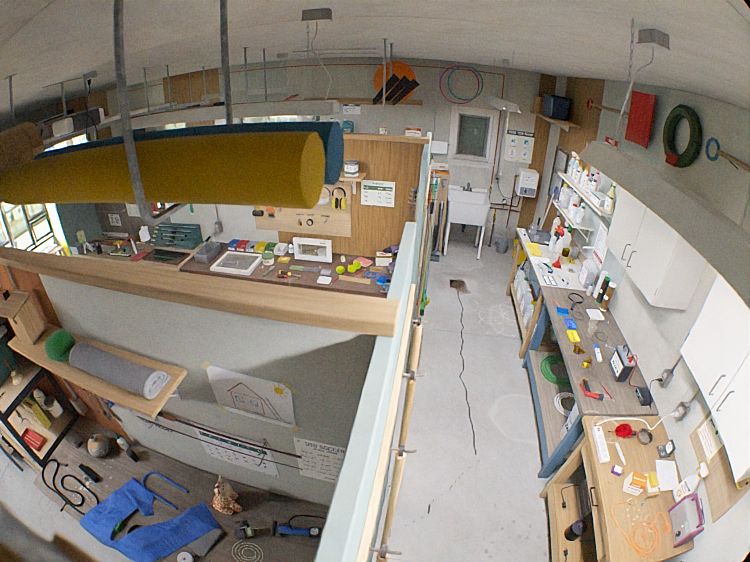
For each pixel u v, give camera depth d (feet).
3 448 5.536
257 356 3.026
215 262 10.435
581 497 6.078
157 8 2.460
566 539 5.319
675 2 1.135
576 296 9.089
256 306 2.602
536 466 7.767
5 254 3.361
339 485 1.565
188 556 3.527
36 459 4.051
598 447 5.000
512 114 14.704
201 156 1.772
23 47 1.763
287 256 10.768
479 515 6.805
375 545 6.309
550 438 7.596
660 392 5.613
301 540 4.036
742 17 0.529
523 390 10.005
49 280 3.292
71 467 4.328
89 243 11.778
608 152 2.577
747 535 1.402
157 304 2.977
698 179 4.821
